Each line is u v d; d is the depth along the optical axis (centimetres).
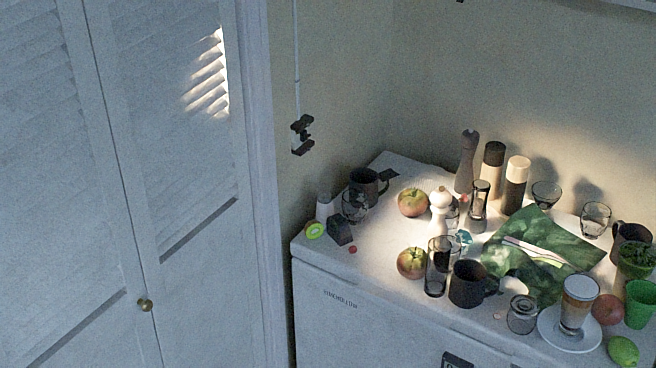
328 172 215.0
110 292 151.4
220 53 156.2
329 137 208.1
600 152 200.5
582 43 187.5
